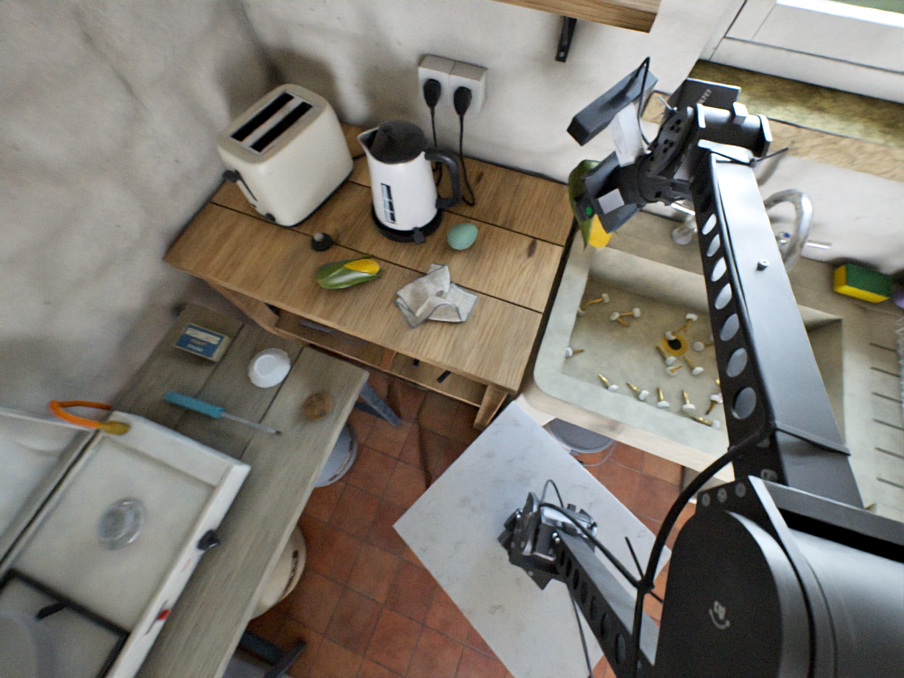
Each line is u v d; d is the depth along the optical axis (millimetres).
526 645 573
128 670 621
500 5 675
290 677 1225
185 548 662
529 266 864
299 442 809
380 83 917
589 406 756
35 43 576
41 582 650
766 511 144
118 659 601
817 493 158
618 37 654
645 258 894
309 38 883
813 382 190
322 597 1347
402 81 889
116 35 669
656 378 916
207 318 927
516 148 932
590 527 476
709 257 276
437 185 955
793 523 160
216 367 883
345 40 856
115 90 694
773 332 208
